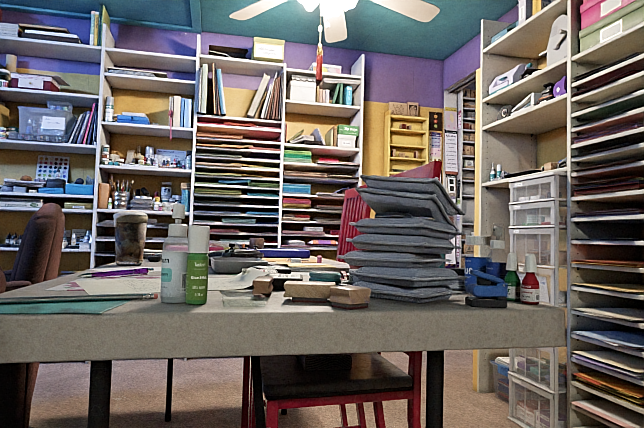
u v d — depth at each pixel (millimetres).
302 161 3401
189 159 3272
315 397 1160
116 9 3252
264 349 549
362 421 1794
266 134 3472
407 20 3298
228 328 541
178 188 3479
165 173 3310
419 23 3339
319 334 565
